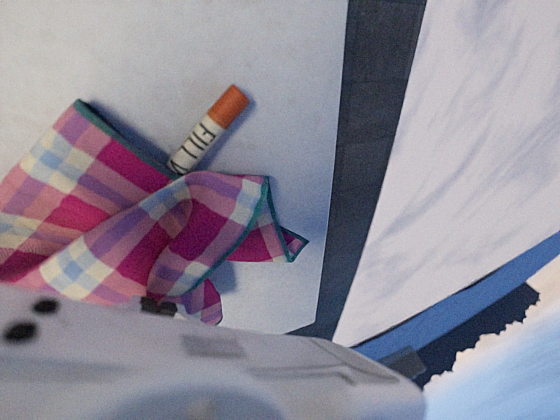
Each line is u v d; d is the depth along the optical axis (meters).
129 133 0.111
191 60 0.102
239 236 0.133
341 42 0.120
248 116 0.130
